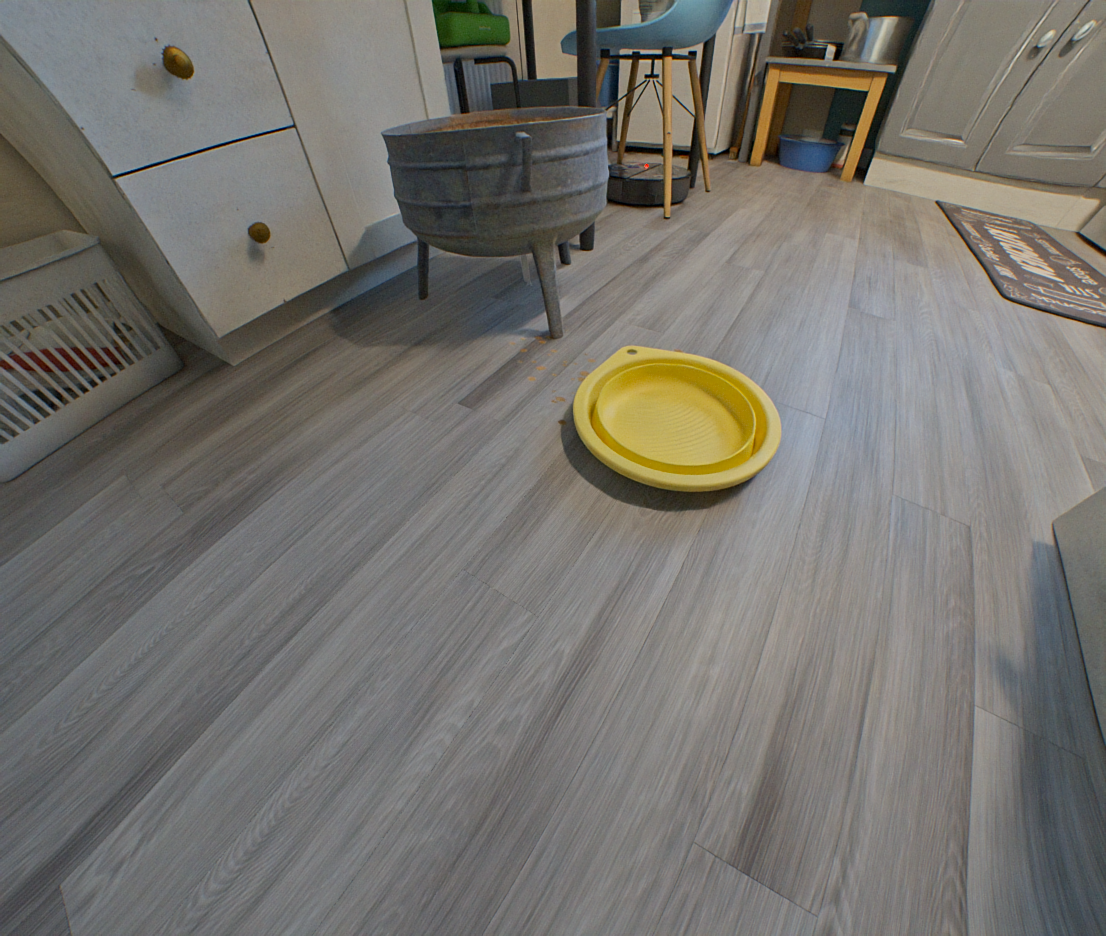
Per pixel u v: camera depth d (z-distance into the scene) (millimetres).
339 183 689
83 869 242
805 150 1594
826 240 1009
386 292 876
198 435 582
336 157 661
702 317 723
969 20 1037
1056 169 1130
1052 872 216
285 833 264
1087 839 224
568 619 368
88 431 620
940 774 261
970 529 400
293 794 281
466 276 903
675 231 1056
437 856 256
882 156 1426
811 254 935
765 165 1746
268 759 297
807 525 419
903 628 338
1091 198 1139
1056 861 219
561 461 499
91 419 621
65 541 456
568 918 230
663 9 884
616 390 563
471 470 497
